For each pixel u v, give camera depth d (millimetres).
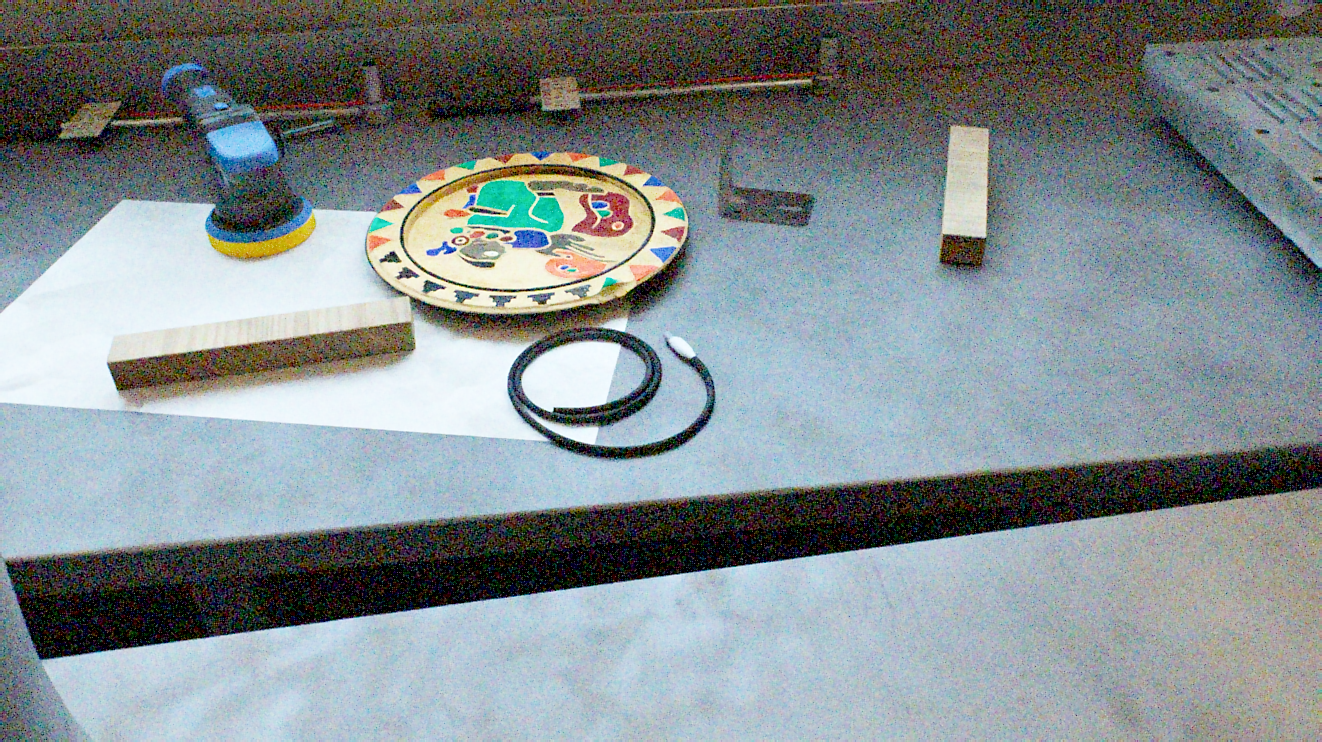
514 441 843
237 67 1315
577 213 1096
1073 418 856
